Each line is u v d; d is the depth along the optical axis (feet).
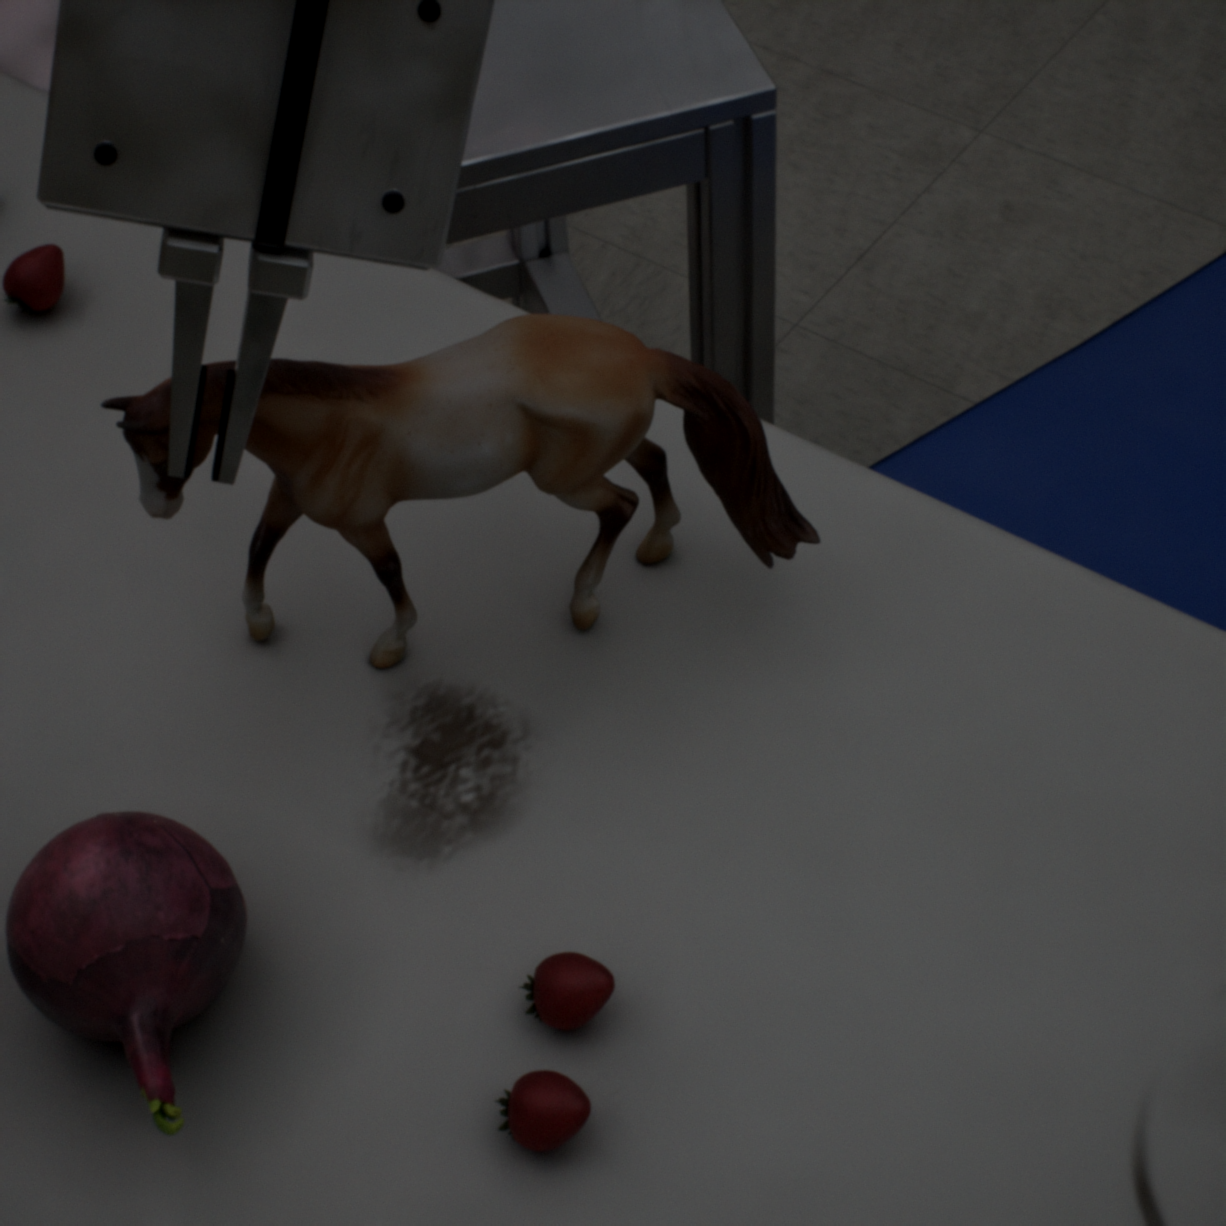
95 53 2.097
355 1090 2.608
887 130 7.484
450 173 2.182
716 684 2.949
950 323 6.914
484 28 2.124
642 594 3.047
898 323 6.923
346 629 3.029
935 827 2.799
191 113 2.131
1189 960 2.670
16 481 3.219
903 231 7.178
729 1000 2.661
